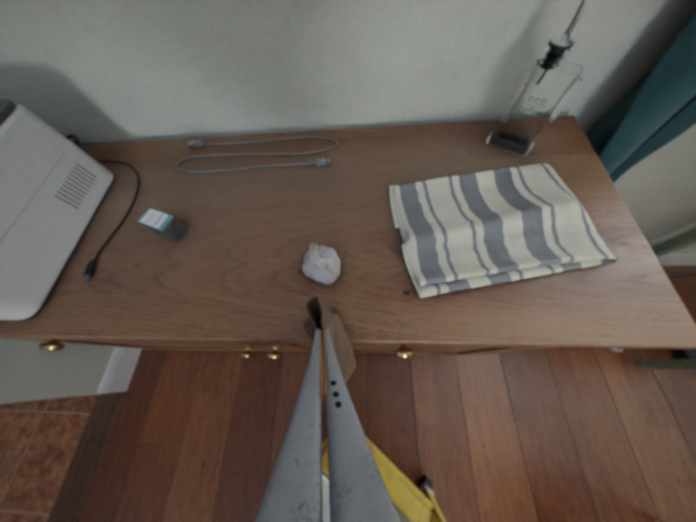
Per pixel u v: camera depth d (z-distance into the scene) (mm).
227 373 1063
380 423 938
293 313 341
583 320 306
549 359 983
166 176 481
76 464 962
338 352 241
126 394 1060
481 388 960
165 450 959
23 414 1060
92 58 405
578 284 326
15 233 346
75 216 419
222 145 507
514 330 308
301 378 1029
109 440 990
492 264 333
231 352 1099
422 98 454
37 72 427
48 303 381
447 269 337
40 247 373
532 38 368
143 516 878
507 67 404
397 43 377
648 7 334
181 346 897
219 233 411
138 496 904
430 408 946
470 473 854
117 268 398
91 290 384
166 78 432
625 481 812
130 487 918
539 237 347
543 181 384
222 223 420
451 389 967
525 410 917
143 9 347
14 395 737
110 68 419
